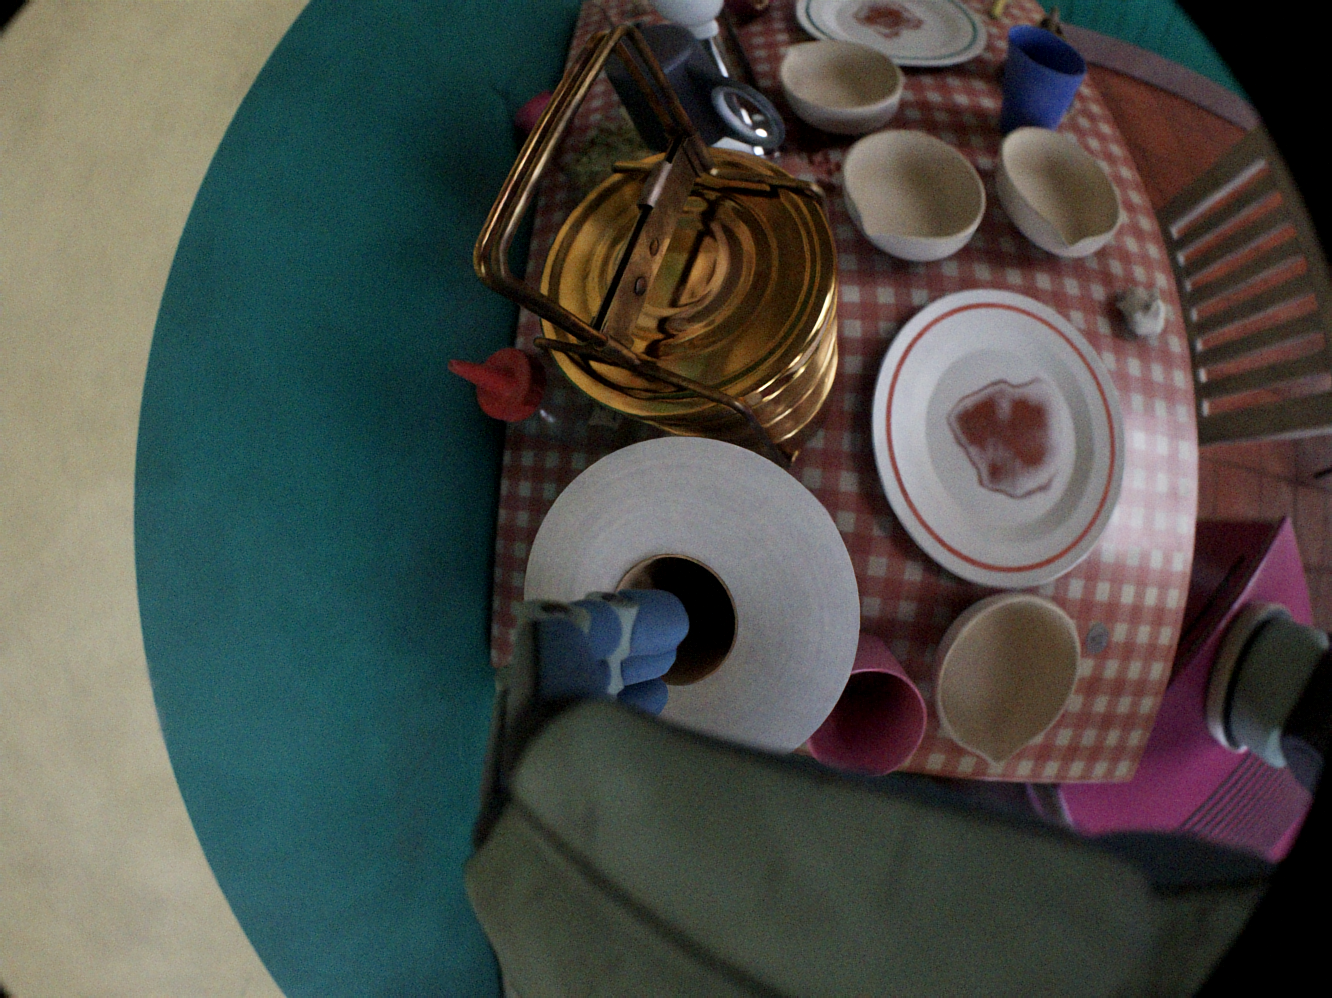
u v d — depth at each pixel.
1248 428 0.151
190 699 0.214
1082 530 0.212
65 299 0.117
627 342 0.166
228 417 0.239
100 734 0.147
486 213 0.427
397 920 0.364
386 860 0.364
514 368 0.277
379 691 0.374
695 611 0.231
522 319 0.471
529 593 0.178
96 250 0.126
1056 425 0.230
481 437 0.475
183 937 0.147
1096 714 0.200
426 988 0.384
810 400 0.225
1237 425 0.172
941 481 0.281
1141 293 0.156
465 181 0.390
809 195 0.143
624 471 0.158
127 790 0.155
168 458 0.203
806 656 0.128
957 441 0.274
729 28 0.272
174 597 0.210
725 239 0.162
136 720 0.174
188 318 0.199
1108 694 0.196
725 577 0.141
